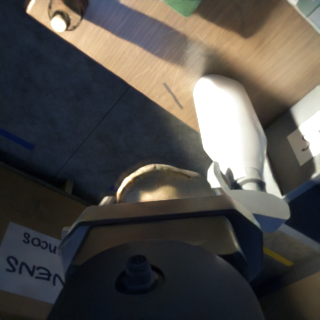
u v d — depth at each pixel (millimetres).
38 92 1355
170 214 180
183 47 460
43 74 1300
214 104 423
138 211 188
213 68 482
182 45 458
